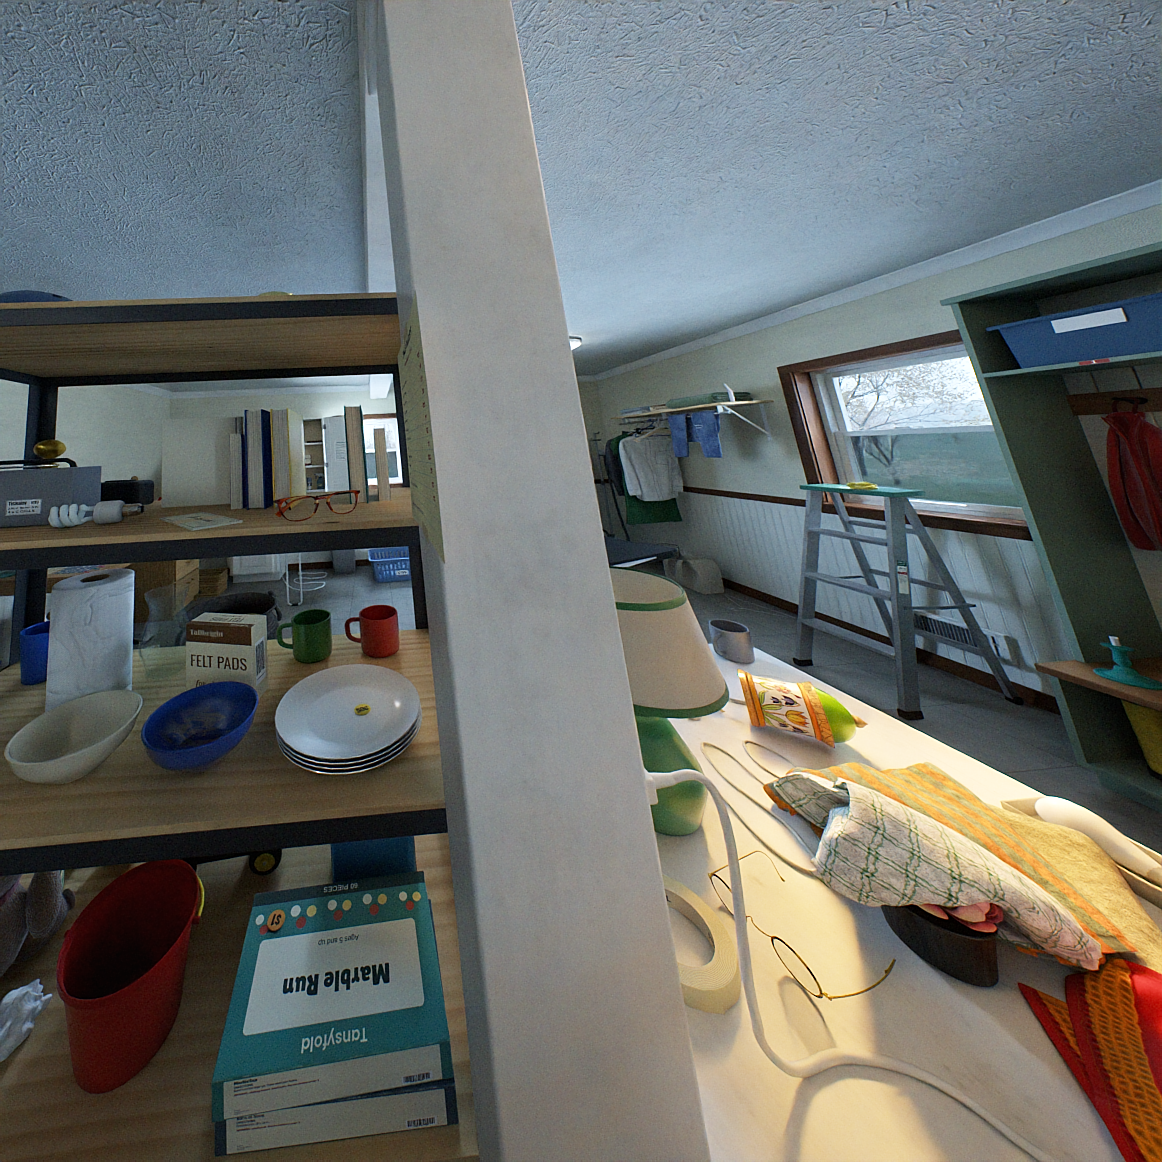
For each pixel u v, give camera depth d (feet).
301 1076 1.381
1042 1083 1.092
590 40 2.285
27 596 2.846
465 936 1.086
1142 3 2.229
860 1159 0.992
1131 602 4.173
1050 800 1.752
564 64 2.423
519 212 1.215
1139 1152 0.958
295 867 2.267
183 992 1.757
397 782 1.581
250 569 11.371
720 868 1.618
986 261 5.153
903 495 5.441
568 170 3.369
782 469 7.925
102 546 1.601
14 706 2.212
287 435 2.302
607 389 13.475
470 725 0.961
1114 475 4.091
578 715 0.975
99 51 2.214
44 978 1.829
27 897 1.926
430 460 1.013
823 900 1.541
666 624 1.843
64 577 6.422
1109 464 4.111
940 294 5.584
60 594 2.068
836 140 3.172
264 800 1.528
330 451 12.513
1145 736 3.710
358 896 1.908
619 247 4.762
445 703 1.120
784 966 1.357
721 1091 1.105
